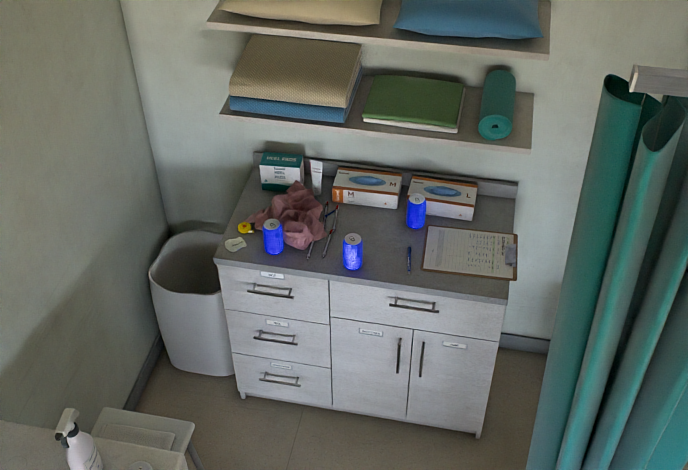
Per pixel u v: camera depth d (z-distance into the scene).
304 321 2.937
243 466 3.176
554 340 1.972
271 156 2.976
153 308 3.459
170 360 3.524
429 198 2.881
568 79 2.630
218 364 3.427
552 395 2.056
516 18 2.246
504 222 2.880
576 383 1.944
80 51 2.554
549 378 2.051
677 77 1.374
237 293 2.905
